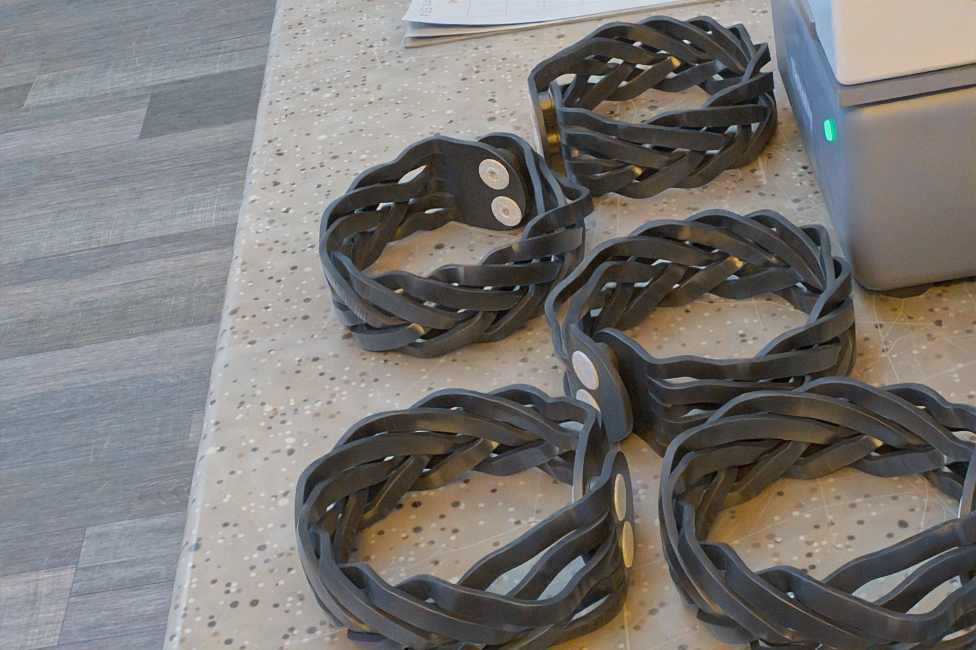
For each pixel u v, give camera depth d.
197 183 2.524
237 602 0.406
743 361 0.401
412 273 0.458
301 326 0.496
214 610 0.406
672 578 0.372
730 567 0.348
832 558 0.382
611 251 0.454
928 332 0.441
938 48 0.407
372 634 0.375
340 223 0.490
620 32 0.555
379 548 0.413
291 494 0.435
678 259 0.461
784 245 0.449
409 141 0.573
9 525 1.953
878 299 0.456
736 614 0.350
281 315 0.502
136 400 2.106
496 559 0.363
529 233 0.466
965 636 0.349
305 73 0.629
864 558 0.341
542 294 0.470
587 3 0.628
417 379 0.465
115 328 2.247
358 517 0.412
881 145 0.421
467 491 0.424
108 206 2.518
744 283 0.463
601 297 0.454
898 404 0.384
